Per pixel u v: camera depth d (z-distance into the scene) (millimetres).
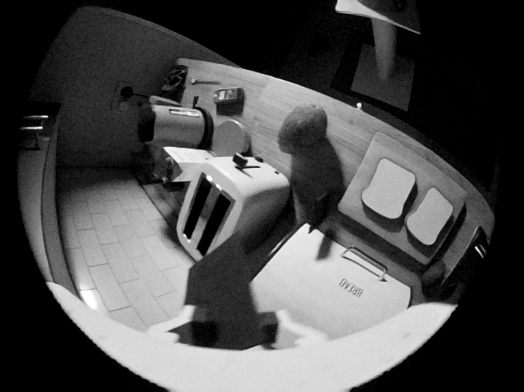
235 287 110
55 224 265
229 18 1863
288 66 1488
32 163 151
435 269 264
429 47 816
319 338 59
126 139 845
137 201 723
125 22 505
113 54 562
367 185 385
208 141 646
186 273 528
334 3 1216
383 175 356
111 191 674
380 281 324
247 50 1712
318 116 384
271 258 382
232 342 68
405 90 994
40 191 139
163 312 353
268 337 75
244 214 358
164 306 373
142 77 750
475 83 560
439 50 759
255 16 1664
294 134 401
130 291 354
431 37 772
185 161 477
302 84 1429
